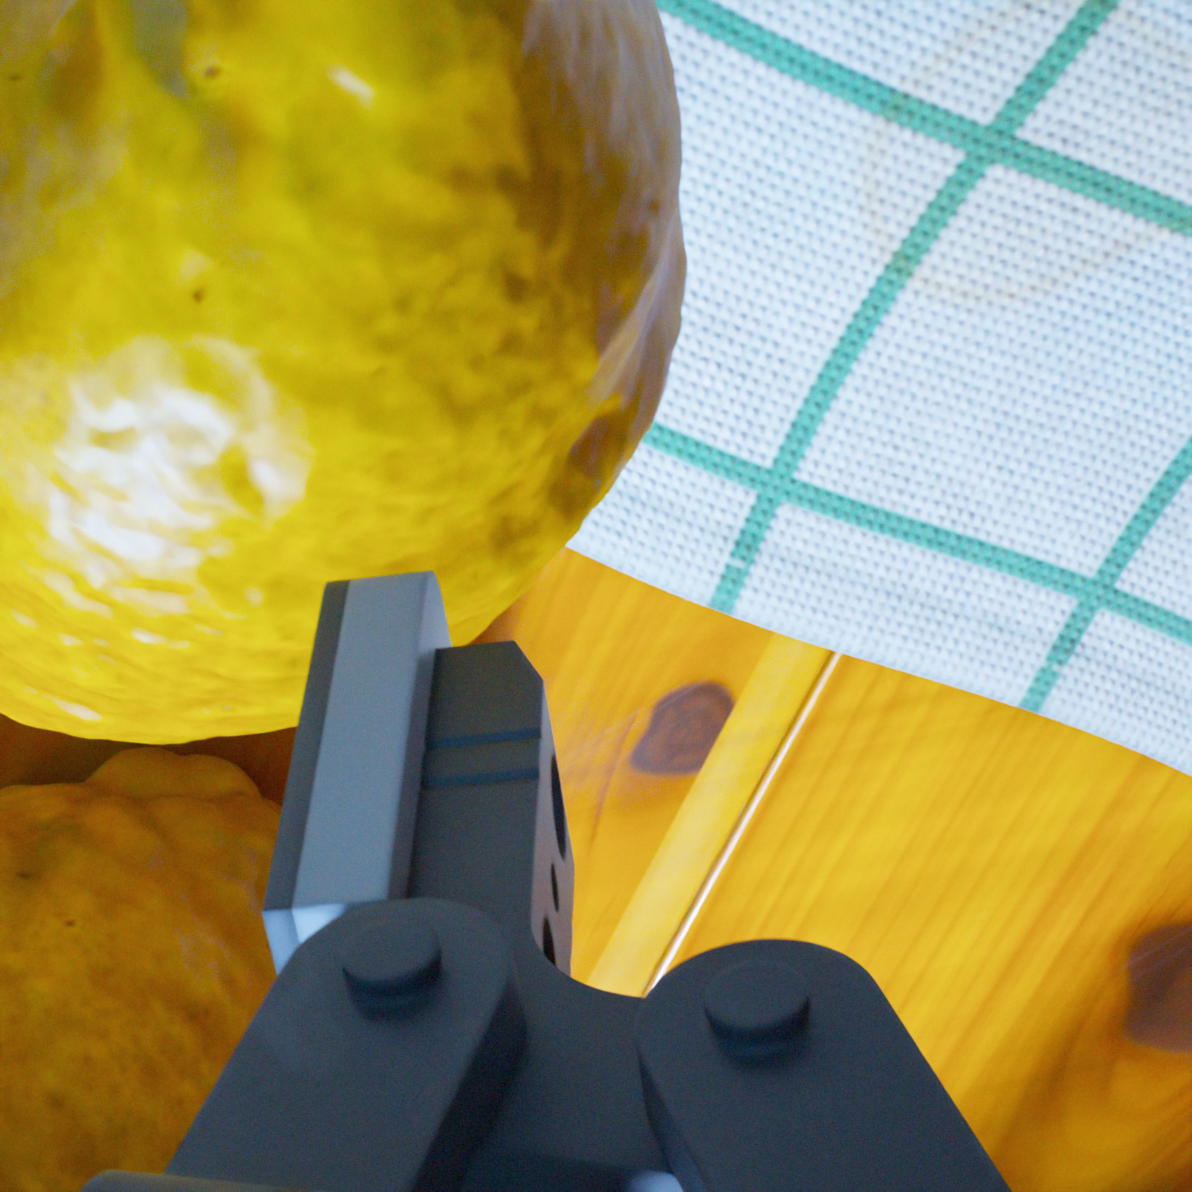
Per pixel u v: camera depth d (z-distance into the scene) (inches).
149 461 7.73
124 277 7.49
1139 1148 16.04
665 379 9.04
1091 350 12.44
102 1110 11.04
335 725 6.35
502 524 8.49
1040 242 12.05
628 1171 5.21
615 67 8.07
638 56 8.28
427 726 6.58
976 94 11.55
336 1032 5.34
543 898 6.19
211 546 7.98
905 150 11.66
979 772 13.99
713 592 12.92
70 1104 11.00
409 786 6.23
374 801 6.06
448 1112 5.11
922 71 11.44
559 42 7.74
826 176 11.67
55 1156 10.93
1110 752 14.05
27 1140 10.90
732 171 11.58
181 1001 11.42
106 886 11.56
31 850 11.65
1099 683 13.66
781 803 13.90
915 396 12.43
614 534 12.62
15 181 7.58
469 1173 5.37
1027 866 14.46
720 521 12.67
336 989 5.46
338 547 8.08
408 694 6.42
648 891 14.13
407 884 6.06
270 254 7.46
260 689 8.77
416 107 7.39
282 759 13.20
